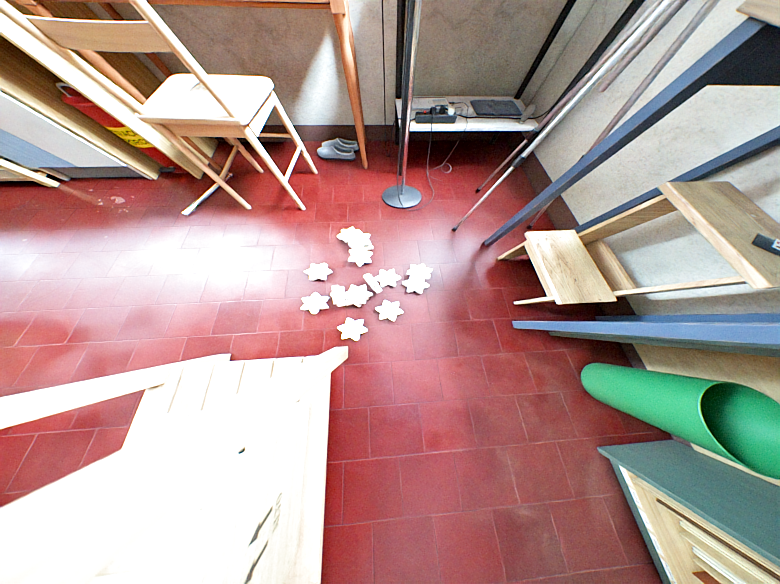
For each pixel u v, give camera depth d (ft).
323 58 2.835
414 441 1.986
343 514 1.747
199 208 3.227
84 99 2.410
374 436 1.994
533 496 1.835
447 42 2.742
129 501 0.386
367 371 2.251
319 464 1.417
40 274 2.645
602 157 1.406
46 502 0.346
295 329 2.431
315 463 1.418
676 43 1.213
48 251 2.799
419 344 2.398
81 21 1.231
